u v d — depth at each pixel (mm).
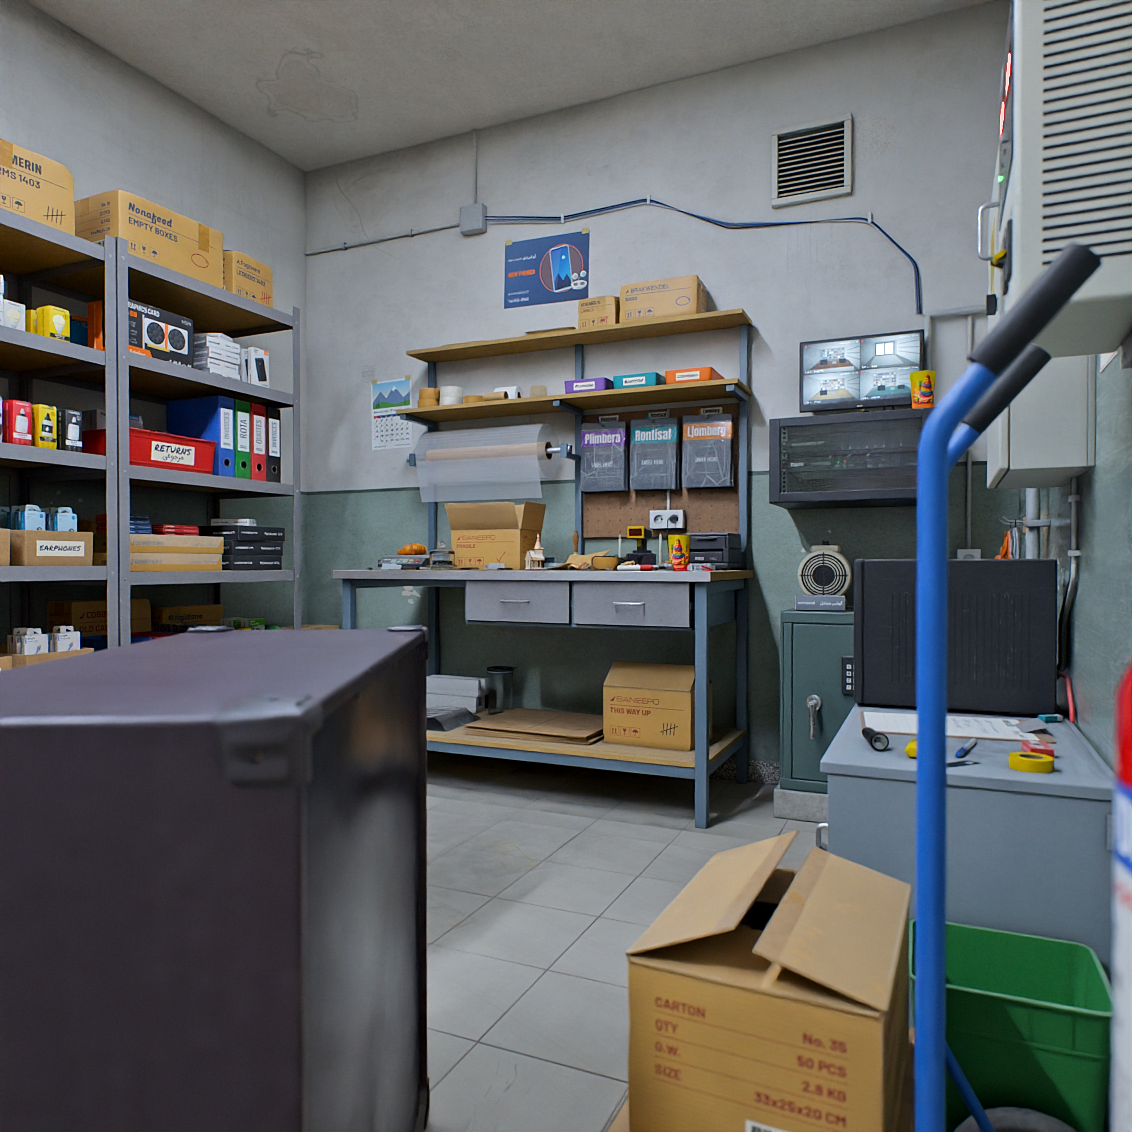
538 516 3360
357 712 822
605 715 3105
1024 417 1540
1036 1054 1063
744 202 3369
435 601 3947
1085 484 1597
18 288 2953
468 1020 1617
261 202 4017
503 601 3028
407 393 4050
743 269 3373
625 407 3589
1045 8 1017
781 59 3302
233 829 565
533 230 3761
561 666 3728
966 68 3032
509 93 3572
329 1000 700
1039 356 976
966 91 3032
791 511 3306
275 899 567
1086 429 1500
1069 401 1510
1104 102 993
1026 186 1028
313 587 4305
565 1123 1320
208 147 3726
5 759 557
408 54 3298
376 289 4120
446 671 3978
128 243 2876
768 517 3343
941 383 3078
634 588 2856
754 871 986
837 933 875
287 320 3480
